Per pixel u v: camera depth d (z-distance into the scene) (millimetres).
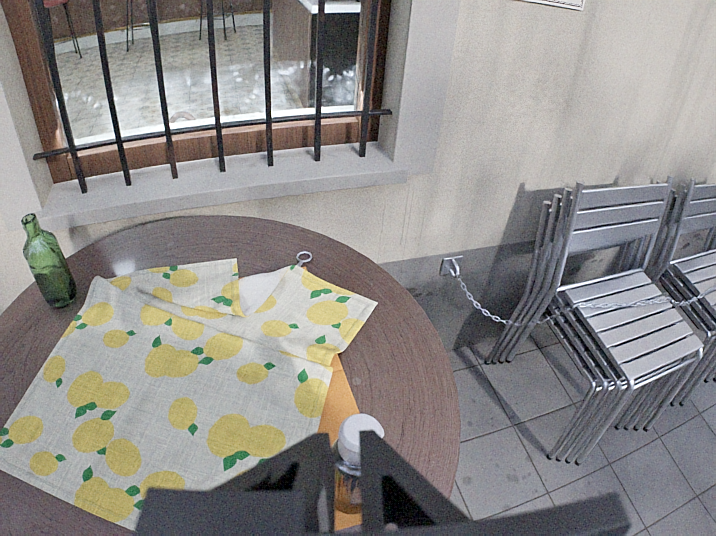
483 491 1457
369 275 768
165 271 739
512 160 1330
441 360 649
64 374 570
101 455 492
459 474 1505
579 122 1303
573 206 1238
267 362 618
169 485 479
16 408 516
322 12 938
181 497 76
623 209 1308
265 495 77
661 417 1673
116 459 492
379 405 589
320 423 564
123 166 1032
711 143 1562
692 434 1601
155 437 523
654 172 1566
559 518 67
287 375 604
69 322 641
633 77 1238
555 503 1415
